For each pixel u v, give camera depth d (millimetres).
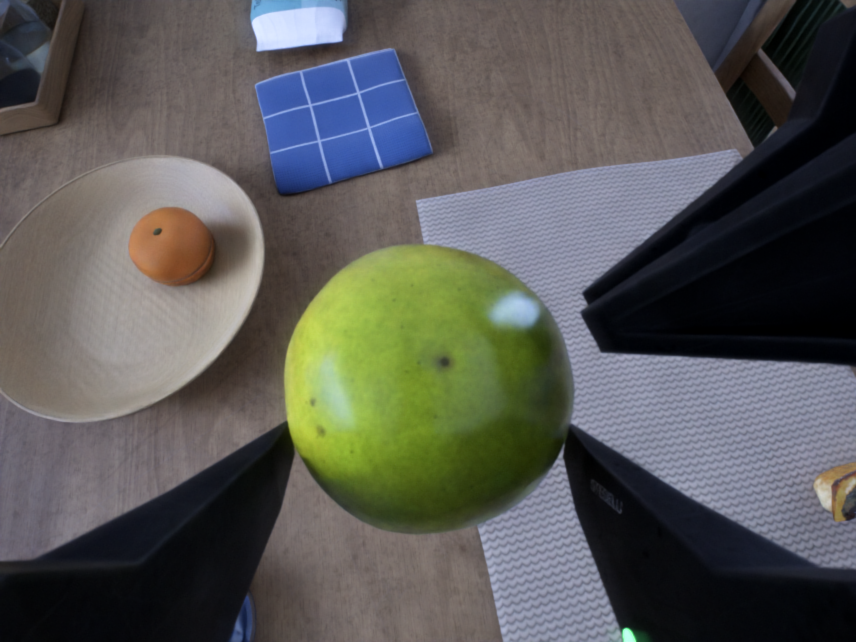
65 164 464
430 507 94
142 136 472
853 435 327
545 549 312
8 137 483
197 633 82
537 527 317
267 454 105
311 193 433
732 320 88
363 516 103
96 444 357
